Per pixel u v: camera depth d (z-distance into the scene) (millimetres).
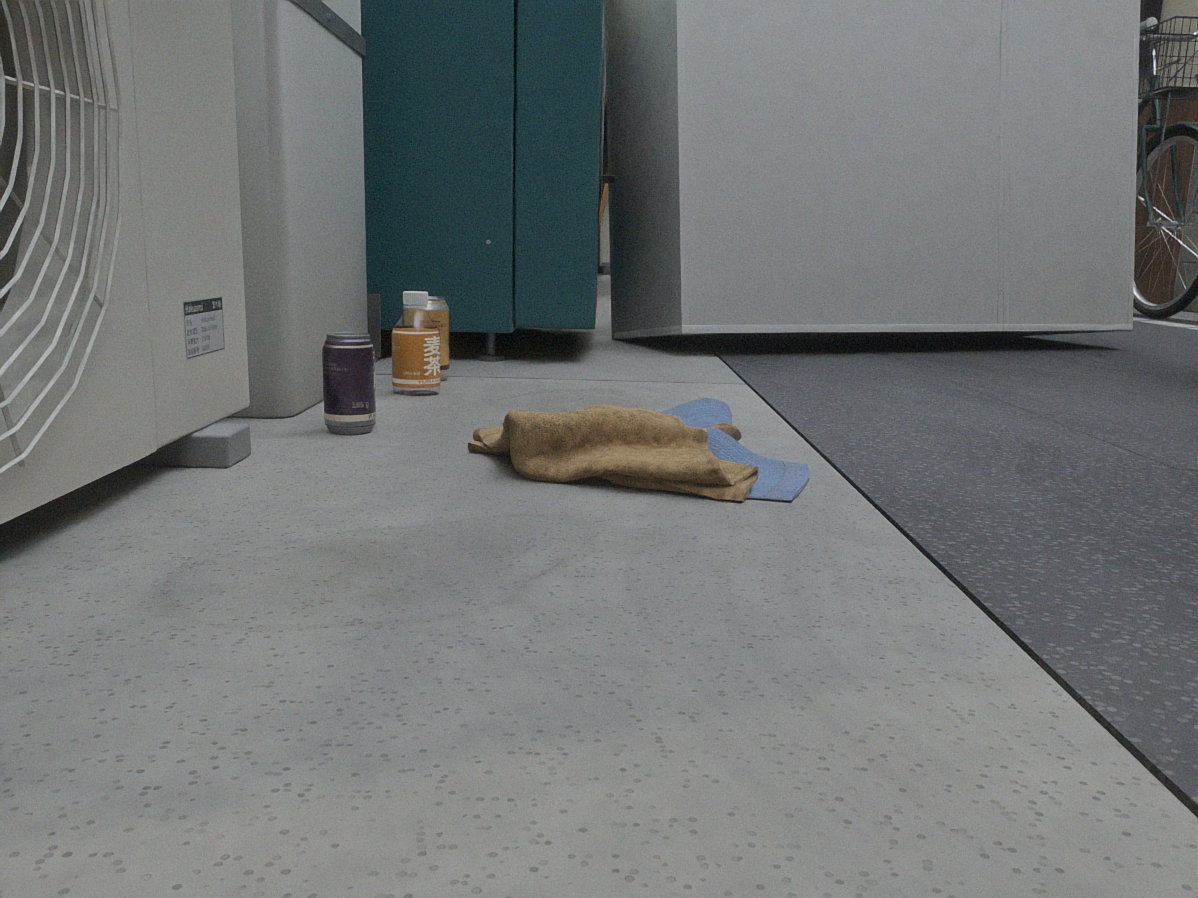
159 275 800
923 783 392
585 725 432
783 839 352
